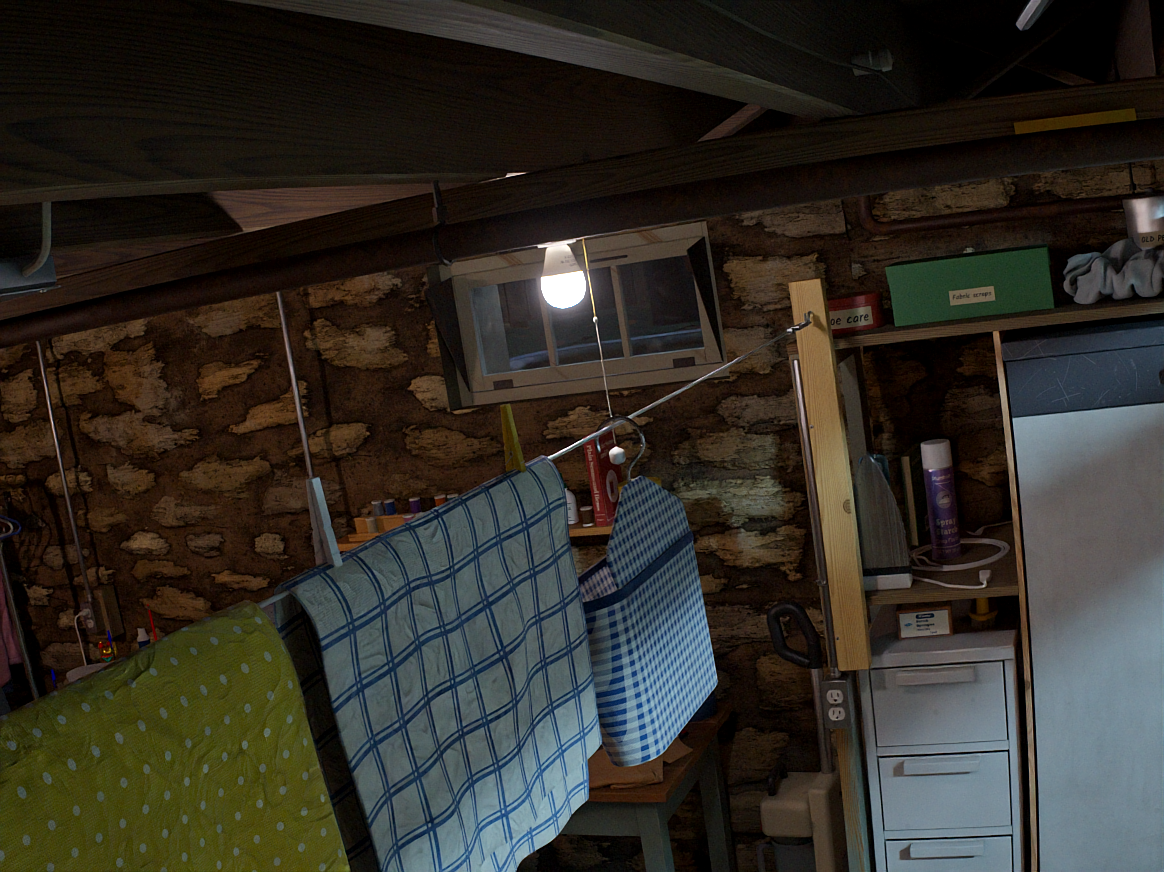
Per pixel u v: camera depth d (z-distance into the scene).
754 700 3.339
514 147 1.631
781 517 3.224
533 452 3.443
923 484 2.895
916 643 2.564
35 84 0.858
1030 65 2.057
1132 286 2.269
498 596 1.100
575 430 3.372
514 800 1.082
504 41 0.639
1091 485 2.304
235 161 1.087
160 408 3.897
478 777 1.037
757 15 1.017
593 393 3.389
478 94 1.547
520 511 1.149
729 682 3.350
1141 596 2.301
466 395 3.585
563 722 1.193
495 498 1.122
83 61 0.908
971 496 3.026
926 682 2.492
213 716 0.719
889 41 1.801
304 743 0.794
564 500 1.229
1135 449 2.260
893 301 2.482
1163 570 2.276
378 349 3.549
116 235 1.517
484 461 3.499
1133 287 2.277
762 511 3.224
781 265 3.090
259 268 1.572
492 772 1.057
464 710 1.024
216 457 3.837
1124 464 2.273
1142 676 2.324
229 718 0.731
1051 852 2.453
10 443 4.186
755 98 1.104
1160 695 2.315
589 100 1.894
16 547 4.290
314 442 3.677
